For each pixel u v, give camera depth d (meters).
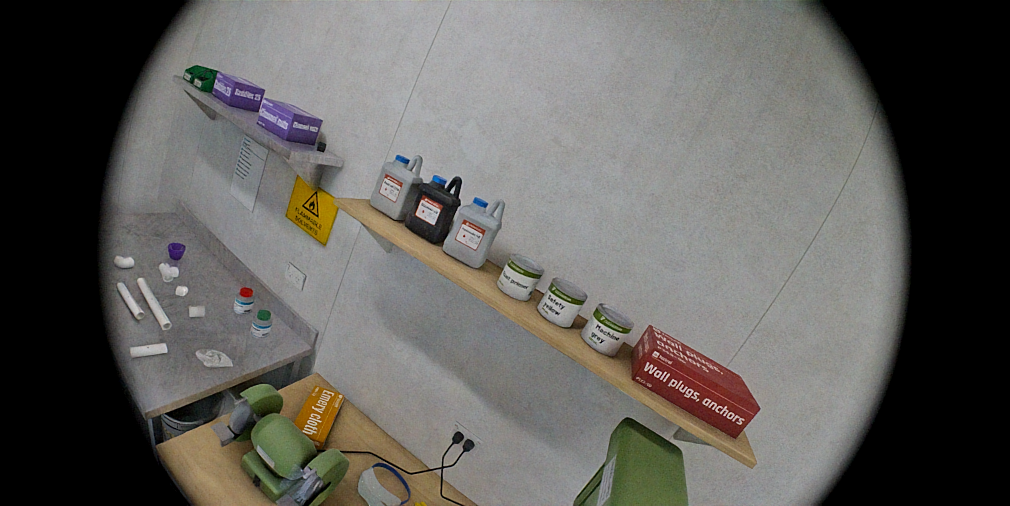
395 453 1.238
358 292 1.286
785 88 0.751
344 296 1.315
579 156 0.950
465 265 0.937
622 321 0.795
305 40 1.276
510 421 1.109
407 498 1.096
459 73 1.053
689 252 0.873
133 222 1.462
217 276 1.476
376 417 1.322
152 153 1.707
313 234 1.334
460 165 1.082
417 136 1.128
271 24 1.345
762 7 0.743
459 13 1.033
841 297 0.749
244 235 1.518
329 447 1.135
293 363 1.366
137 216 1.518
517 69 0.987
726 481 0.883
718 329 0.864
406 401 1.257
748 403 0.676
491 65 1.013
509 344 1.083
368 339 1.292
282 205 1.398
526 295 0.887
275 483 0.888
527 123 0.992
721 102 0.809
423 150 1.125
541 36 0.952
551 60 0.949
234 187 1.506
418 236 0.980
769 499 0.840
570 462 1.048
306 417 1.155
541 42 0.953
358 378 1.334
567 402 1.032
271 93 1.371
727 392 0.688
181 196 1.723
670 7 0.823
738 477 0.870
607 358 0.798
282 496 0.887
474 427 1.161
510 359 1.086
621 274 0.940
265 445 0.879
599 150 0.929
